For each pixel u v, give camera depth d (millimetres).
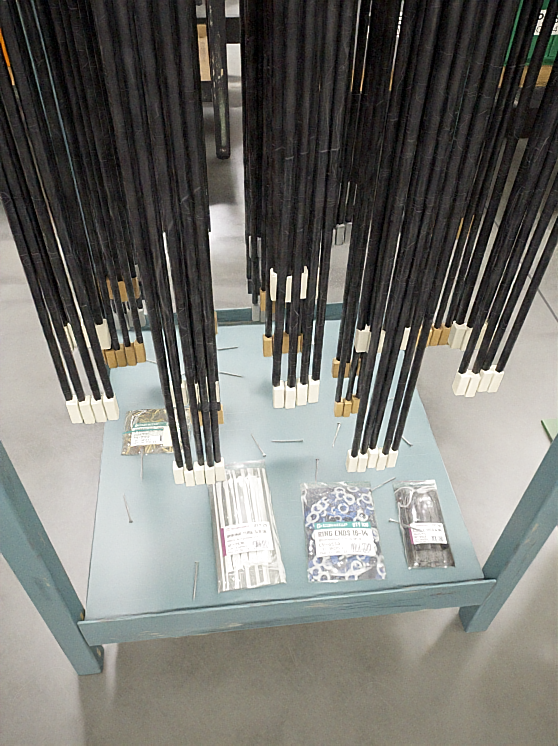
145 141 396
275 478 922
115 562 825
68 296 478
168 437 952
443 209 454
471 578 820
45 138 427
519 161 1934
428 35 368
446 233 478
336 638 909
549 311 1434
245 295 1452
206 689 857
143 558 830
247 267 963
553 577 981
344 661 887
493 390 613
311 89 386
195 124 391
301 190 434
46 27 458
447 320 727
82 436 1156
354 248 680
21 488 580
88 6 601
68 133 515
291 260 521
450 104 400
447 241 481
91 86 489
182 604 787
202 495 899
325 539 834
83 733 817
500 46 379
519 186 493
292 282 496
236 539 824
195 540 850
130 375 1062
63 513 1043
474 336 559
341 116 398
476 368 595
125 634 775
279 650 895
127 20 345
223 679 866
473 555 843
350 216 762
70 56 478
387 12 480
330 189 433
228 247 1584
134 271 669
